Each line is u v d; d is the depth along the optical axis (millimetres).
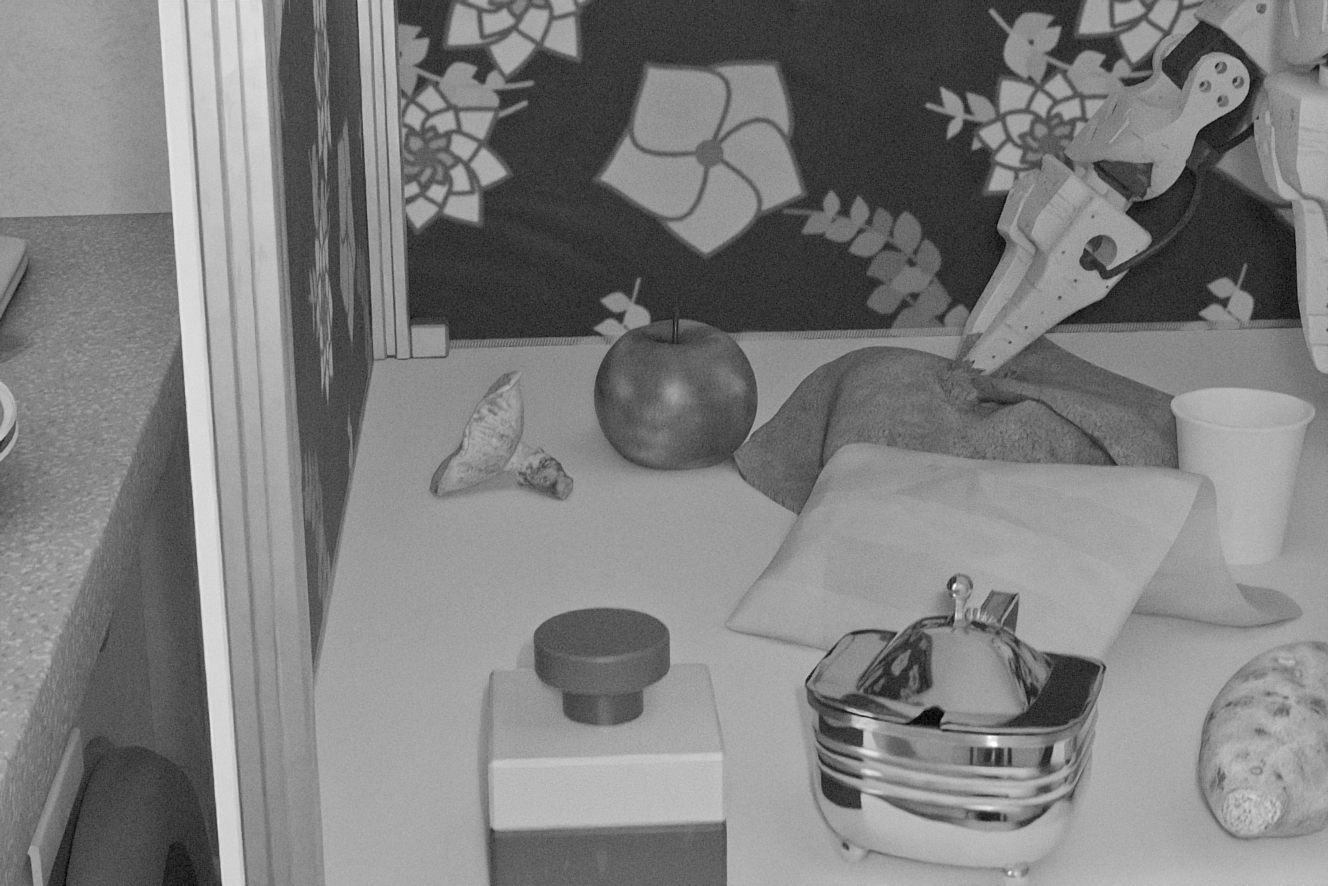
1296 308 1327
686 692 742
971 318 1074
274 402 623
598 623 729
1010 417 1000
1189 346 1296
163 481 1559
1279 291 1323
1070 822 730
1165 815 779
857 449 956
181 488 1561
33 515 992
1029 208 1046
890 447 957
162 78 1499
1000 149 1290
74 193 1517
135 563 1544
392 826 778
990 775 712
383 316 1279
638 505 1066
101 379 1176
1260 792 727
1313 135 779
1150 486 885
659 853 709
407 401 1216
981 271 1310
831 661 756
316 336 942
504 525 1043
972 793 715
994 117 1285
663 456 1097
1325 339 833
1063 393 1022
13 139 1504
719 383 1088
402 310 1278
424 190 1279
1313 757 738
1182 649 907
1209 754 745
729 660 902
